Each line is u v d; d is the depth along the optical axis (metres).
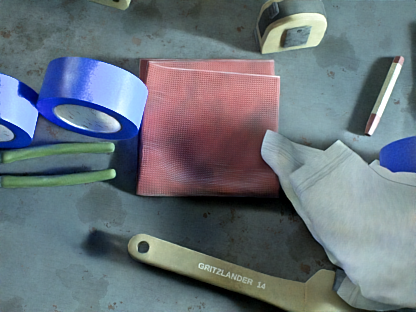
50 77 0.776
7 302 0.796
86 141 0.860
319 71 0.899
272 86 0.882
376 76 0.899
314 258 0.822
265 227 0.832
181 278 0.810
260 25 0.876
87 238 0.822
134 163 0.852
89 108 0.849
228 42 0.908
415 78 0.899
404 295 0.715
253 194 0.828
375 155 0.865
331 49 0.909
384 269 0.738
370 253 0.771
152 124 0.860
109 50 0.899
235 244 0.824
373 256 0.766
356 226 0.793
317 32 0.872
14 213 0.828
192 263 0.793
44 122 0.866
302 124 0.875
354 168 0.839
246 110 0.872
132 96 0.780
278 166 0.832
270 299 0.783
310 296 0.777
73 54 0.896
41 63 0.891
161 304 0.800
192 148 0.854
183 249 0.798
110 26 0.910
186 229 0.828
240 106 0.874
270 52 0.901
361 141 0.870
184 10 0.921
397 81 0.897
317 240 0.822
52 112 0.807
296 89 0.890
